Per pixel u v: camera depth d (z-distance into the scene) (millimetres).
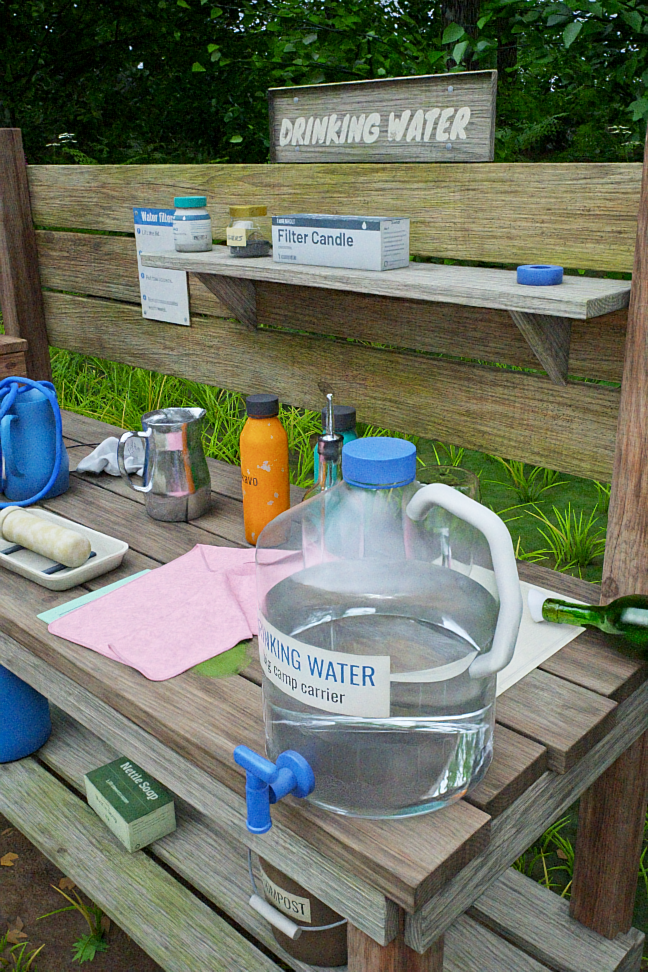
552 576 1254
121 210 1741
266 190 1455
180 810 1547
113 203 1753
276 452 1311
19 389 1525
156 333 1769
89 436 1914
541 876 1782
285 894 1203
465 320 1253
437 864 755
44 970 1597
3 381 1544
